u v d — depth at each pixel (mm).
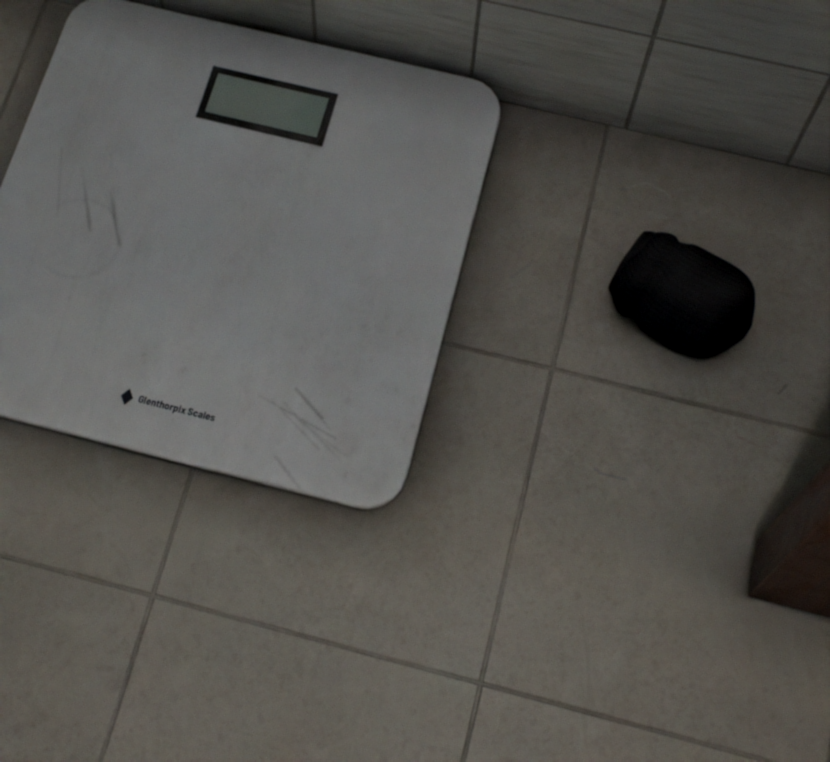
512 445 929
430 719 866
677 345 927
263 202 961
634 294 926
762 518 910
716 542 905
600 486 918
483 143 976
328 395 910
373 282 939
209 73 997
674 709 867
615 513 912
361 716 867
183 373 916
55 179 968
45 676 877
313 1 973
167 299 935
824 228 984
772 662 877
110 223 956
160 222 956
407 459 894
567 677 875
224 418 905
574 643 882
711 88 946
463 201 960
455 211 957
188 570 900
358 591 895
